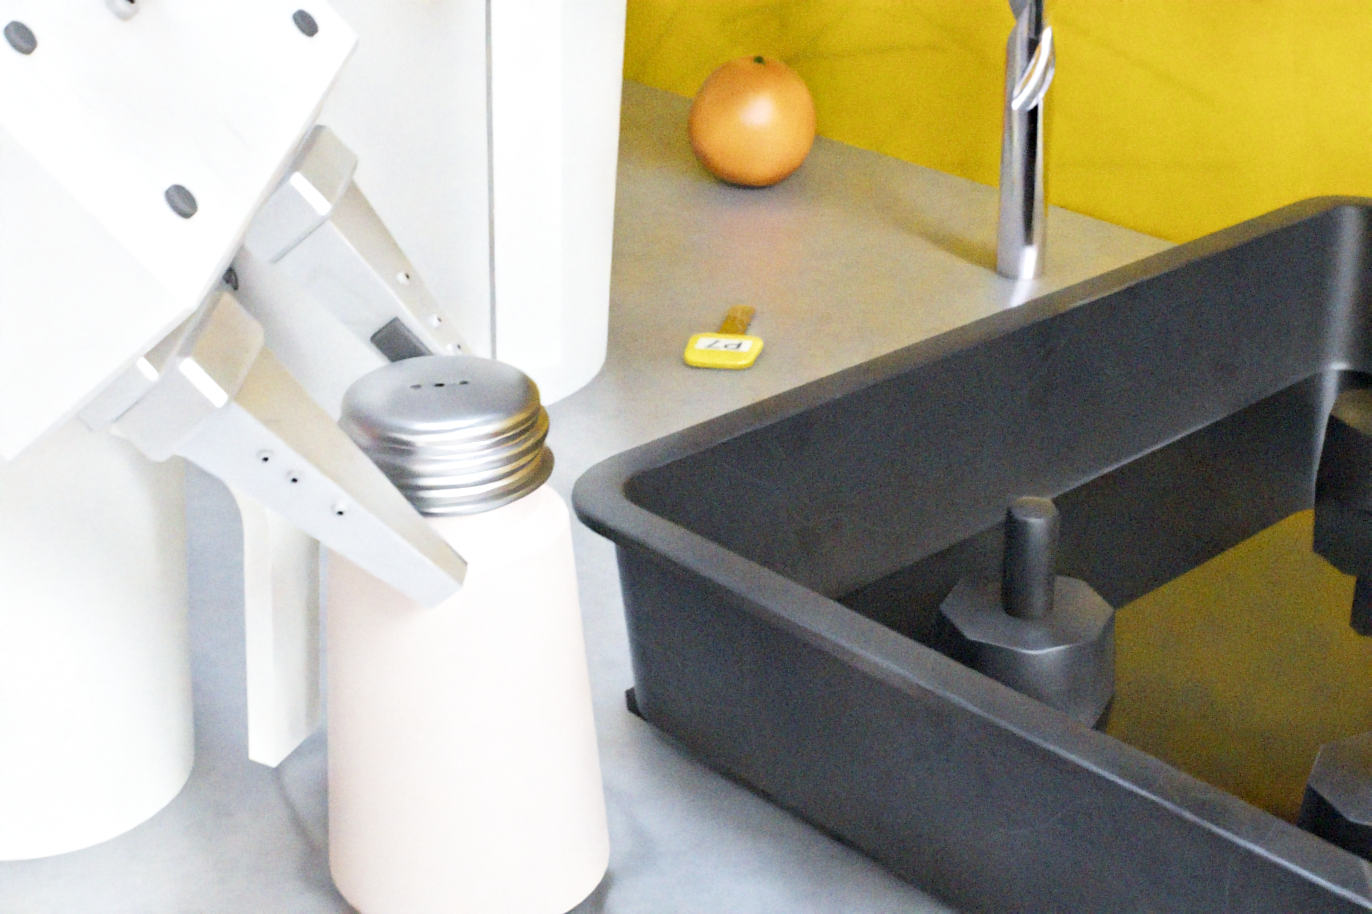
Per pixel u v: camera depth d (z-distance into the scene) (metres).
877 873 0.451
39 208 0.323
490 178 0.569
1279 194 0.789
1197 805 0.365
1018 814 0.409
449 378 0.407
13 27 0.326
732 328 0.723
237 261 0.655
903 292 0.759
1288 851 0.352
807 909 0.440
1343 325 0.670
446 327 0.432
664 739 0.499
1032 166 0.751
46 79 0.329
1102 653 0.486
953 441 0.559
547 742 0.415
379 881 0.422
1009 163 0.754
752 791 0.480
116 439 0.428
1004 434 0.573
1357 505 0.584
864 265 0.784
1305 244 0.650
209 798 0.477
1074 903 0.405
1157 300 0.605
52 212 0.323
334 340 0.645
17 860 0.455
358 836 0.423
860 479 0.539
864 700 0.432
